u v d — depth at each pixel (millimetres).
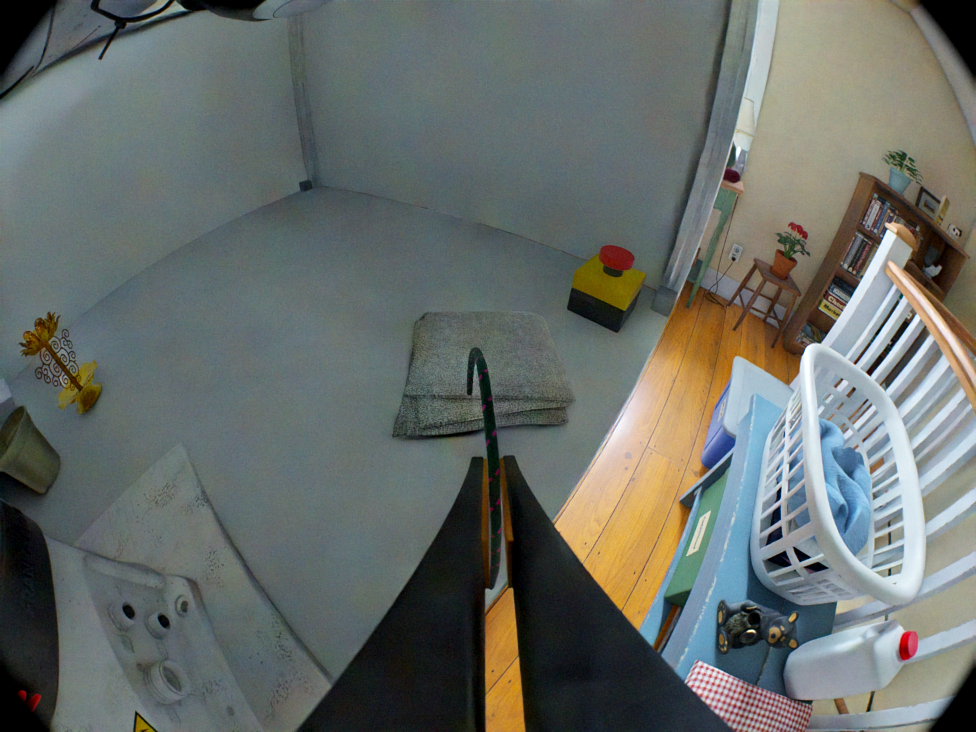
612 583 817
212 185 572
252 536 192
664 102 279
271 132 619
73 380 222
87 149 254
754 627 312
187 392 280
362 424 270
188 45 304
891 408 392
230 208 645
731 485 621
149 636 87
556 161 417
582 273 351
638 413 1258
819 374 928
